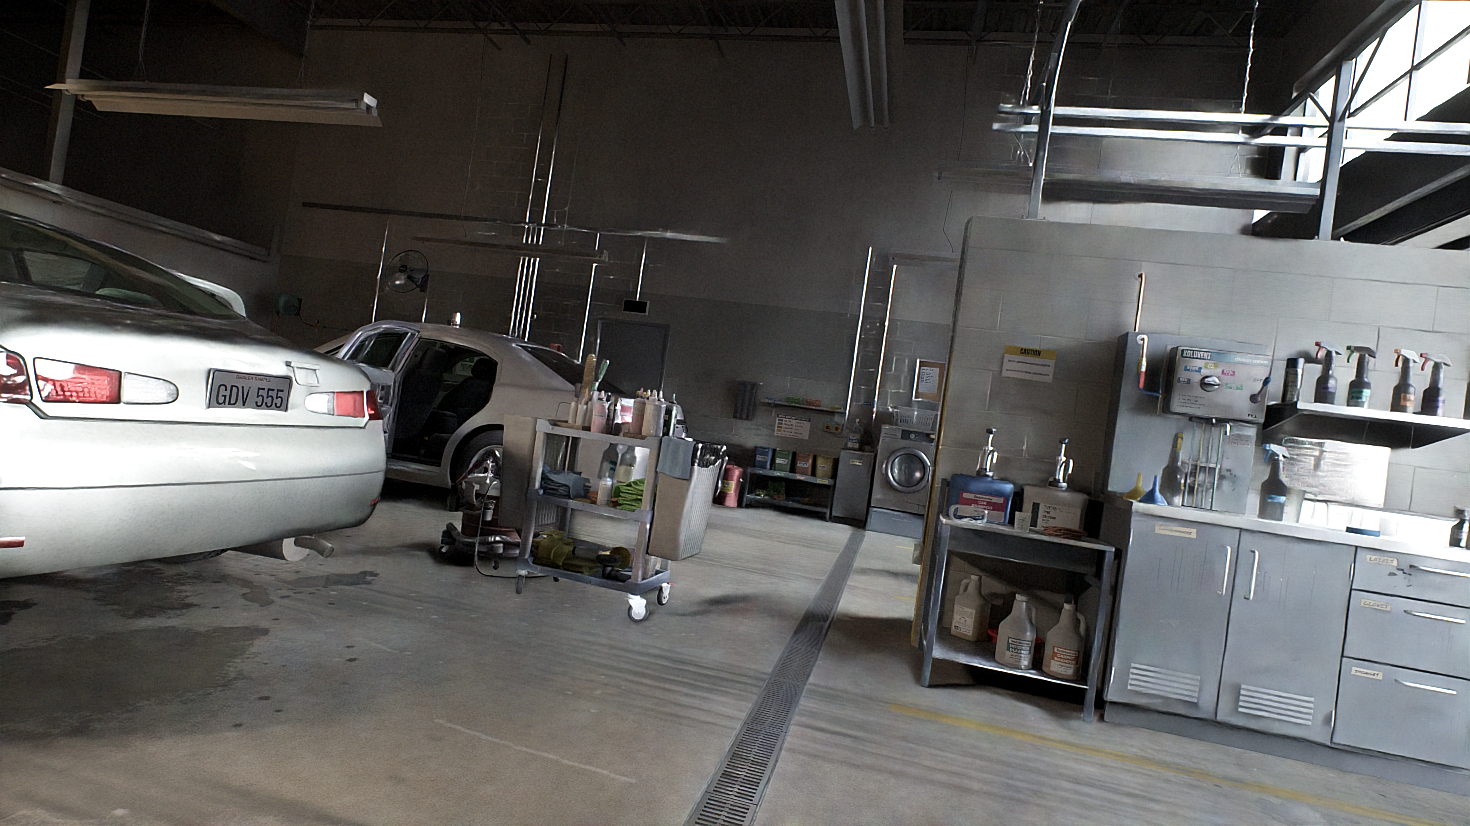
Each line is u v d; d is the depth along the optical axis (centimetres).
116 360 200.3
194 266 950.8
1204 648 283.5
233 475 228.0
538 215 988.2
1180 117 414.8
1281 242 341.6
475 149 1013.5
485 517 399.0
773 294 913.8
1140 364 330.1
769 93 926.4
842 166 902.2
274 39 1032.9
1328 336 335.8
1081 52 848.0
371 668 245.7
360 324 1040.9
